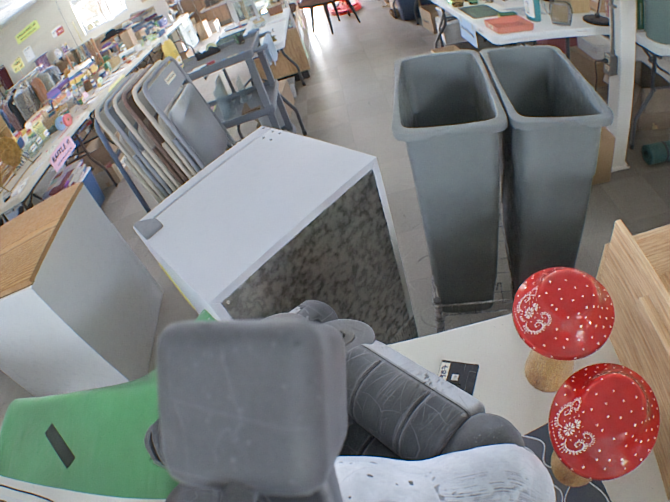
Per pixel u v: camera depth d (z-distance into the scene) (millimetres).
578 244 1121
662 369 421
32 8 6154
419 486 79
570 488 461
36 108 5594
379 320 1200
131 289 1870
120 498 632
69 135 2647
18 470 714
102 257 1693
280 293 878
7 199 2132
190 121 1692
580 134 842
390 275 1148
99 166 3517
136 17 6273
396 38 3917
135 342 1786
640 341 483
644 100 1817
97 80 3632
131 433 731
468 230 1140
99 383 1659
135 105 1514
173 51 2071
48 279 1308
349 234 961
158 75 1660
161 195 1779
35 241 1393
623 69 1443
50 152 2451
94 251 1642
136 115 1493
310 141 1053
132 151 1639
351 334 142
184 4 6947
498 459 80
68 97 3307
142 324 1887
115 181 3396
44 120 3121
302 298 932
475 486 76
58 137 2675
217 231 899
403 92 1193
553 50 1081
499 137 1237
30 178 2224
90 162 3624
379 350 132
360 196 937
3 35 6367
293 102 3318
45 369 1568
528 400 579
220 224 914
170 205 1057
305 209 861
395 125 957
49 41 6848
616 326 561
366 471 82
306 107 3221
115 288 1741
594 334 443
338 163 945
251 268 797
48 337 1401
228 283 776
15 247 1443
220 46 2184
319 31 4845
